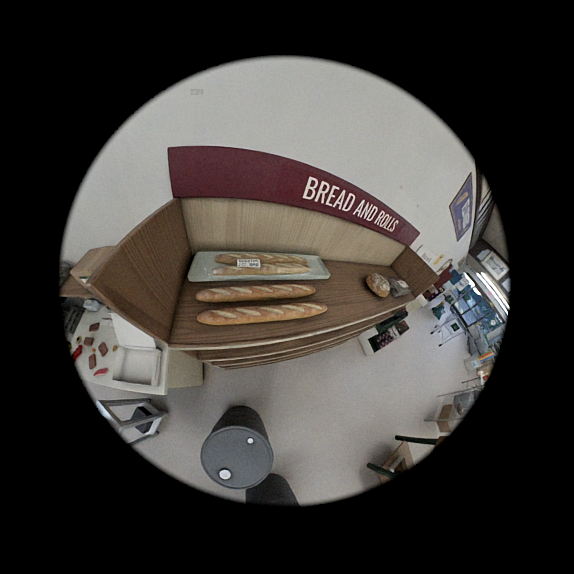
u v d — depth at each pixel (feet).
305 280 2.109
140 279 0.663
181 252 1.408
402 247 3.098
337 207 1.732
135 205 0.975
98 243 0.959
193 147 0.762
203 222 1.502
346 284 2.334
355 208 1.787
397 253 3.286
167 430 1.901
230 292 1.431
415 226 2.570
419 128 0.719
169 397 2.715
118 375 1.056
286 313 1.446
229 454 1.216
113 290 0.406
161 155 0.735
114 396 1.632
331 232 2.187
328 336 2.563
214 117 0.655
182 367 2.311
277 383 4.282
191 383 2.517
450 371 5.508
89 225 0.707
